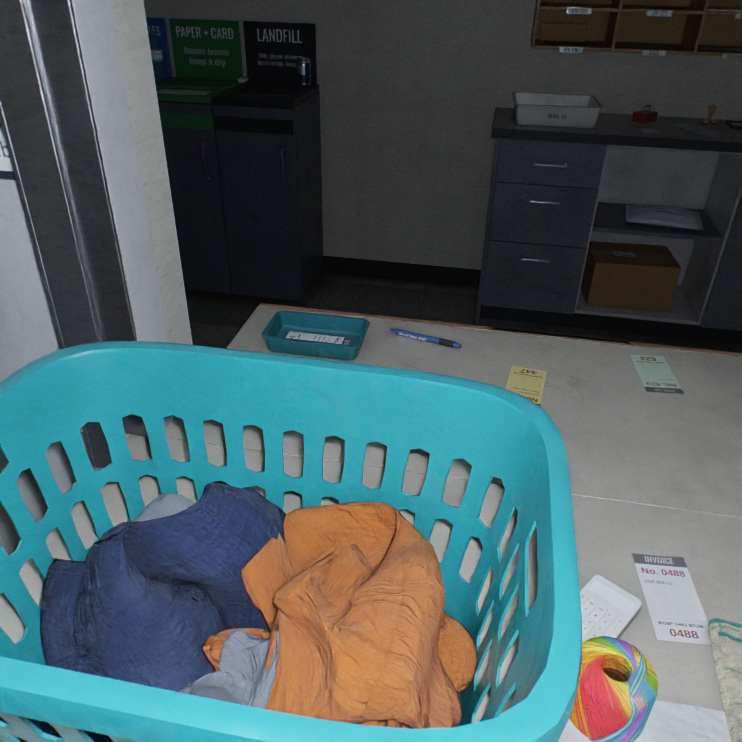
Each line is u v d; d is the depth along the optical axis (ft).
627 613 2.346
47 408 2.151
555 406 3.472
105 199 2.579
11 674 1.222
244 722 1.153
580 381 3.680
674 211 9.811
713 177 10.105
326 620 1.695
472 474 2.138
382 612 1.756
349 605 1.829
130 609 1.800
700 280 10.146
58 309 2.586
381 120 10.674
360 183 11.275
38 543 2.113
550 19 9.480
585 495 2.905
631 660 1.958
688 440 3.246
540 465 1.821
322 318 4.051
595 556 2.610
